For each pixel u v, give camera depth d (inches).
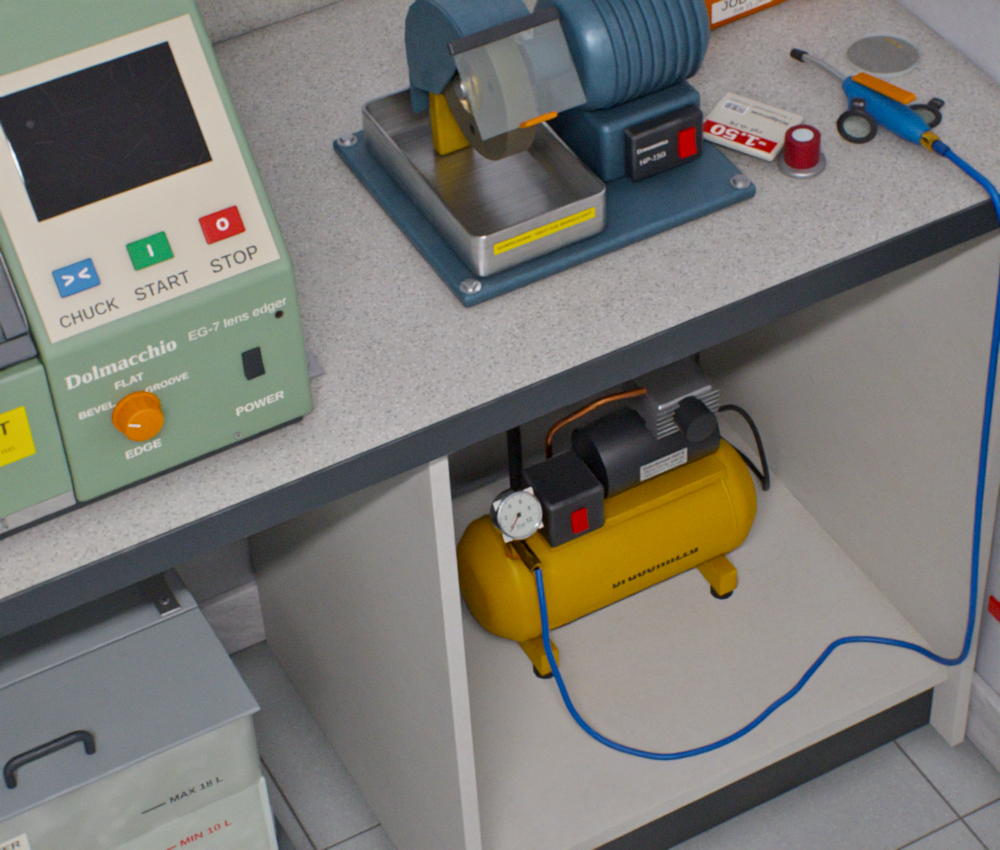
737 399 117.29
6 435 71.59
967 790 108.39
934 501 102.78
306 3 94.51
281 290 73.39
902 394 101.81
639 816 102.51
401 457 77.51
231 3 92.78
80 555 73.99
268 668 115.81
